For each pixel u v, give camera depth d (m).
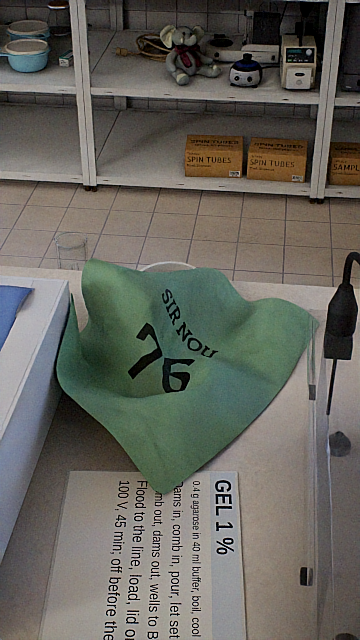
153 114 4.263
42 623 0.429
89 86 3.456
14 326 0.527
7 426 0.454
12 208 3.618
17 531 0.478
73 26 3.319
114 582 0.448
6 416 0.459
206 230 3.461
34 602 0.440
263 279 3.161
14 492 0.476
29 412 0.496
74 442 0.536
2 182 3.819
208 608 0.435
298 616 0.433
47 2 4.093
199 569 0.455
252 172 3.645
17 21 3.872
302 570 0.417
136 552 0.464
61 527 0.479
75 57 3.391
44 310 0.541
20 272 0.699
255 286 0.682
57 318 0.547
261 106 4.268
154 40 3.866
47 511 0.490
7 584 0.449
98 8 4.080
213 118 4.220
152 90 3.434
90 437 0.540
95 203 3.654
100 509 0.489
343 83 3.385
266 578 0.452
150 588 0.445
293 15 3.988
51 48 3.861
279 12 3.987
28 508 0.492
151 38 3.978
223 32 4.074
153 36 4.002
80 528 0.478
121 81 3.513
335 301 0.467
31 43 3.629
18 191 3.747
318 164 3.533
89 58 3.409
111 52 3.814
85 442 0.536
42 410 0.525
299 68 3.362
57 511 0.490
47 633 0.424
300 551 0.466
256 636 0.423
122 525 0.480
